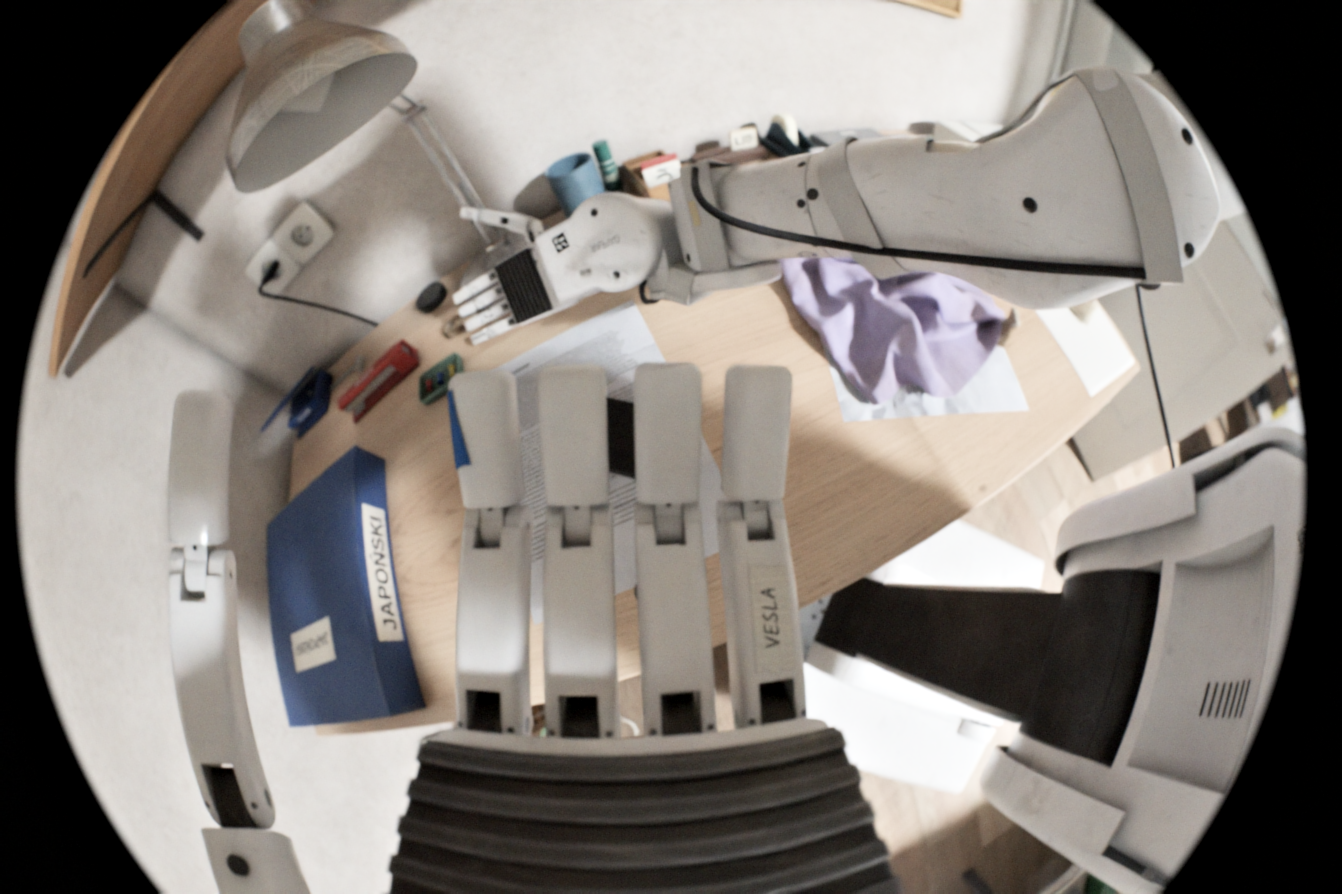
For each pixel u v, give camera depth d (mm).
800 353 346
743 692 68
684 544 81
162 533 205
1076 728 96
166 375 229
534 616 323
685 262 273
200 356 307
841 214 162
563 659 68
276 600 341
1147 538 94
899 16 212
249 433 423
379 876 267
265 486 442
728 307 378
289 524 369
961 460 285
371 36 56
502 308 386
